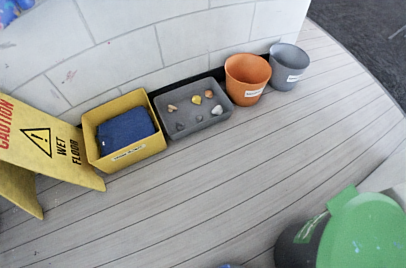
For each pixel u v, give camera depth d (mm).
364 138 825
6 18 241
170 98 882
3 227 630
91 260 610
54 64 484
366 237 299
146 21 532
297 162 777
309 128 846
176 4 525
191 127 769
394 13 1654
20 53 386
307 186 733
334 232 314
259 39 816
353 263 281
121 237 654
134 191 730
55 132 593
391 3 1850
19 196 528
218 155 792
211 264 619
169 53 685
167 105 896
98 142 792
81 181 614
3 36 317
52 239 632
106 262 611
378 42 1230
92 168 712
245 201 714
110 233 658
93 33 478
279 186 735
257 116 871
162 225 677
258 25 738
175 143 816
